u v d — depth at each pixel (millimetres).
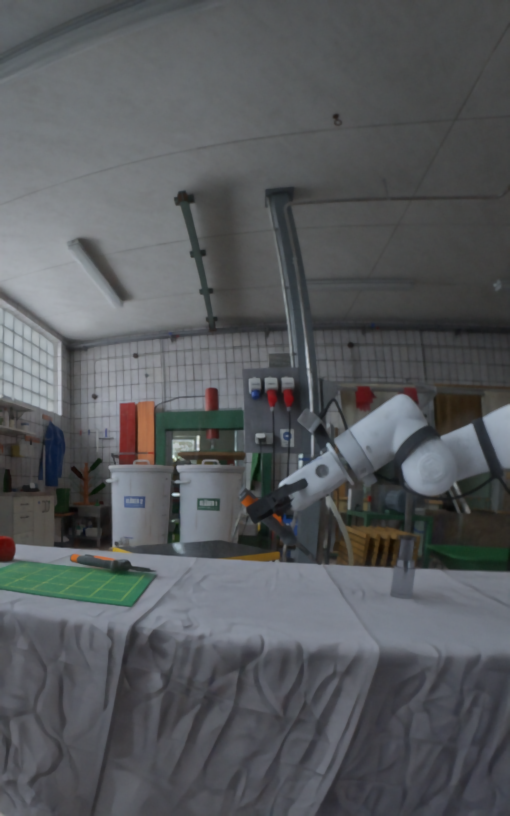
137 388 5837
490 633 294
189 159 2075
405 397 392
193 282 3950
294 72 1195
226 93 1451
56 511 5556
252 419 2565
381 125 1328
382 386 1942
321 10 837
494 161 1205
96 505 5704
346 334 4209
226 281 3813
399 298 3253
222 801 395
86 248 3445
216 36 1108
